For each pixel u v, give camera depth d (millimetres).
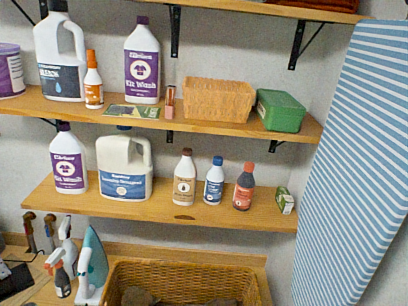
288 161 1011
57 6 681
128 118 704
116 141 809
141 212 854
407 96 397
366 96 496
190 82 826
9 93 747
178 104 848
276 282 1070
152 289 978
